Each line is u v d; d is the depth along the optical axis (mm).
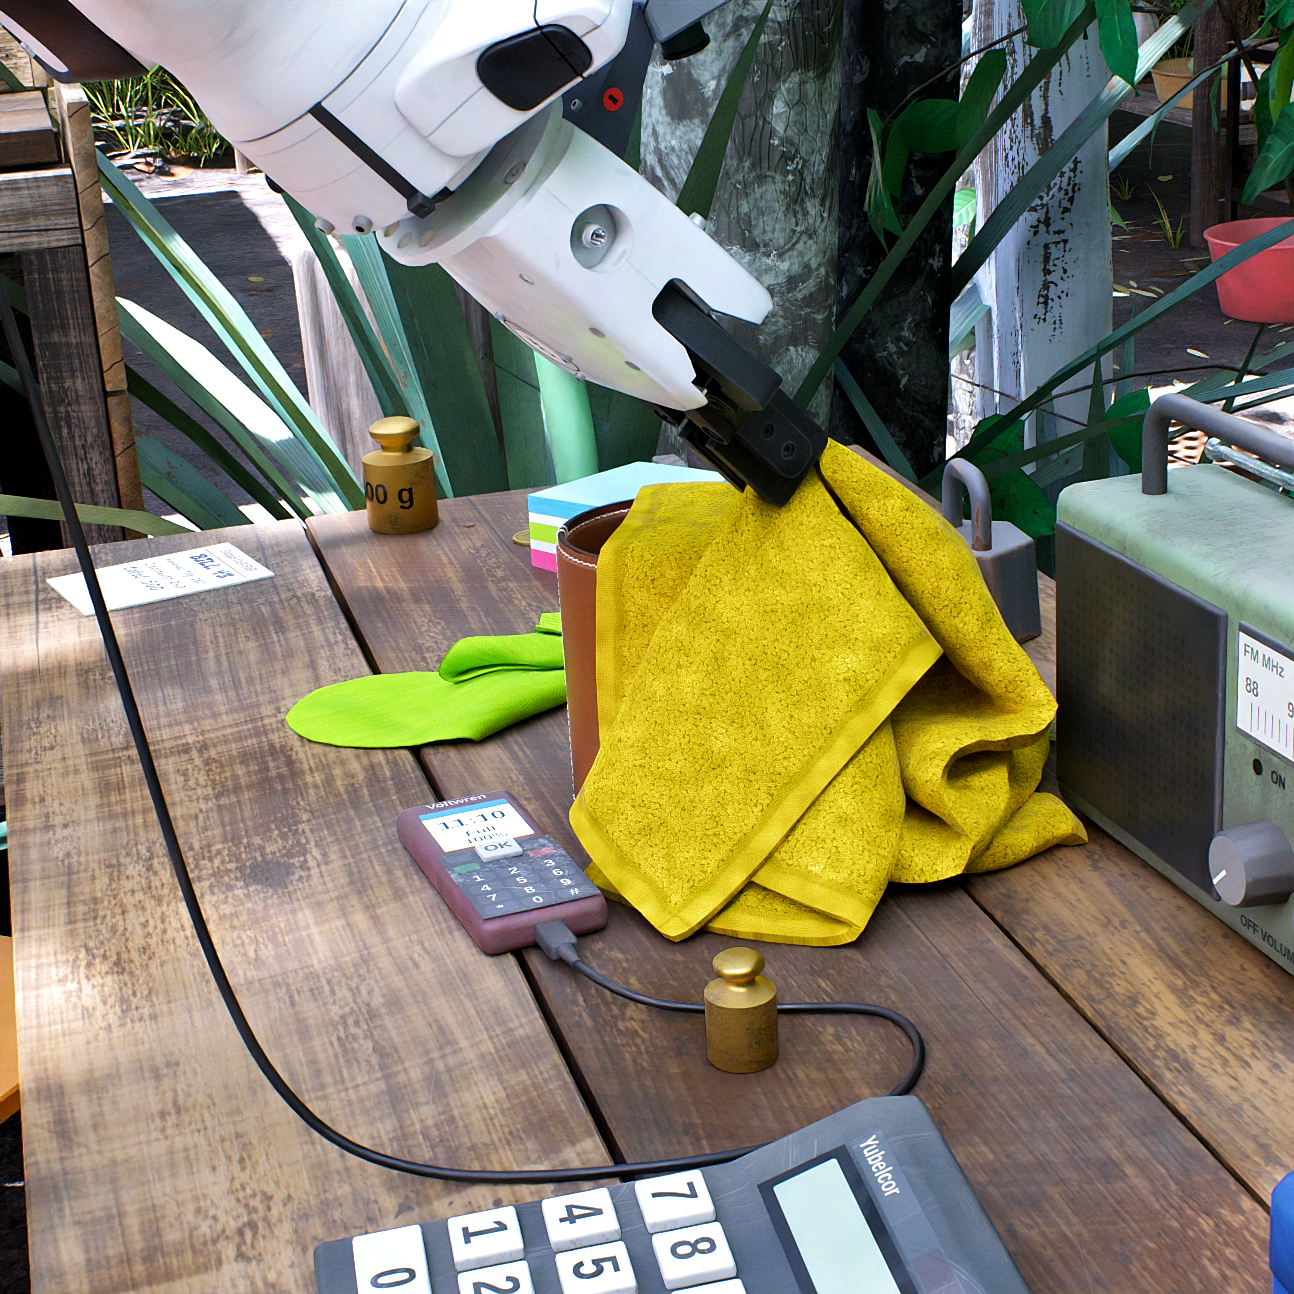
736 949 744
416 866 899
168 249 2280
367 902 872
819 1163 644
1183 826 812
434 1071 754
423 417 2731
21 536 2870
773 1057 745
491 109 705
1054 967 795
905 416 2524
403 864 901
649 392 788
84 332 1975
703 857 831
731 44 2197
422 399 2741
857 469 865
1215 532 804
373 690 1071
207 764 1006
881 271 2128
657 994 793
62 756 1025
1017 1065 737
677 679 840
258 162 725
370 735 1020
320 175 715
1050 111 2581
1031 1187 674
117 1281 657
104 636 640
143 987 820
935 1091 725
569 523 918
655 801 839
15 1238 2088
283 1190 695
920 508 873
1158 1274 632
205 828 944
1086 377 2687
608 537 939
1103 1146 691
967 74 3323
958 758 876
